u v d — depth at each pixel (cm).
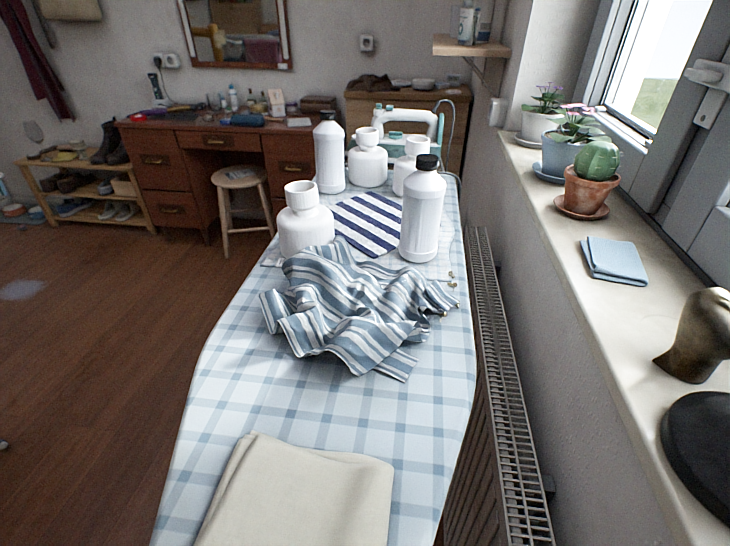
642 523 34.2
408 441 40.9
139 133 194.7
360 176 93.3
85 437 134.4
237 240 244.3
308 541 32.5
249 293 61.1
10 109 243.2
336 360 49.9
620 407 35.0
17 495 118.4
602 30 79.9
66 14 194.8
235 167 224.4
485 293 81.9
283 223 63.3
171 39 206.4
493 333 72.1
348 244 73.1
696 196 49.0
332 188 89.3
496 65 128.0
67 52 217.6
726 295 31.5
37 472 124.3
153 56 208.8
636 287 47.6
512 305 83.7
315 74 207.3
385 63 199.6
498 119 107.1
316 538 32.6
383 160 92.5
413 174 60.7
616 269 48.6
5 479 122.3
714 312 31.4
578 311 45.5
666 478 28.6
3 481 121.7
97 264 221.6
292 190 65.1
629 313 43.7
